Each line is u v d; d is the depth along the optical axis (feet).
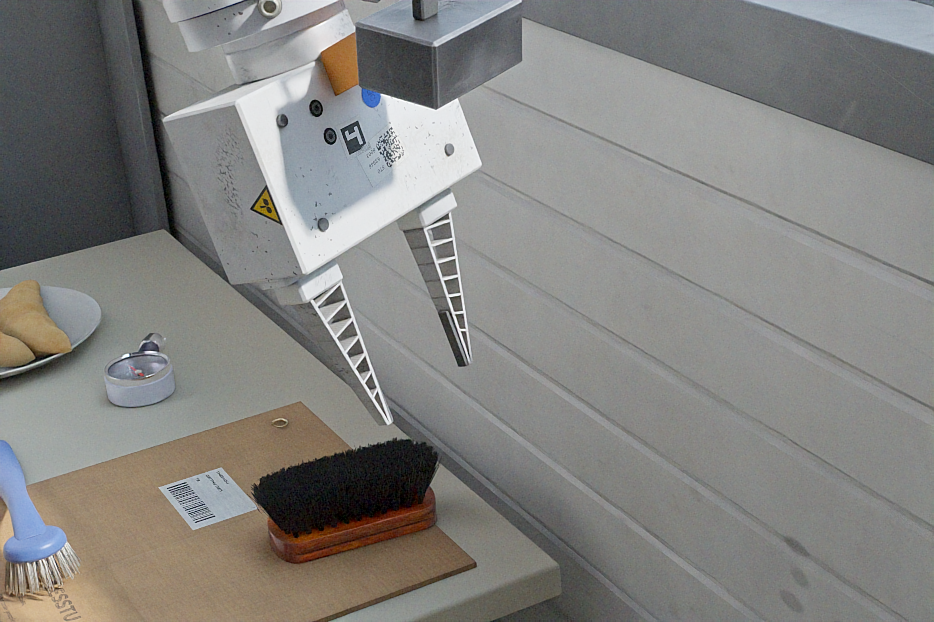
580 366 3.637
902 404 2.708
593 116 3.314
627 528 3.642
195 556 3.918
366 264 4.574
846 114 2.603
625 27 3.090
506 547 3.864
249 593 3.757
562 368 3.714
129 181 6.229
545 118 3.503
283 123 2.624
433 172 2.859
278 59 2.681
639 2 3.028
